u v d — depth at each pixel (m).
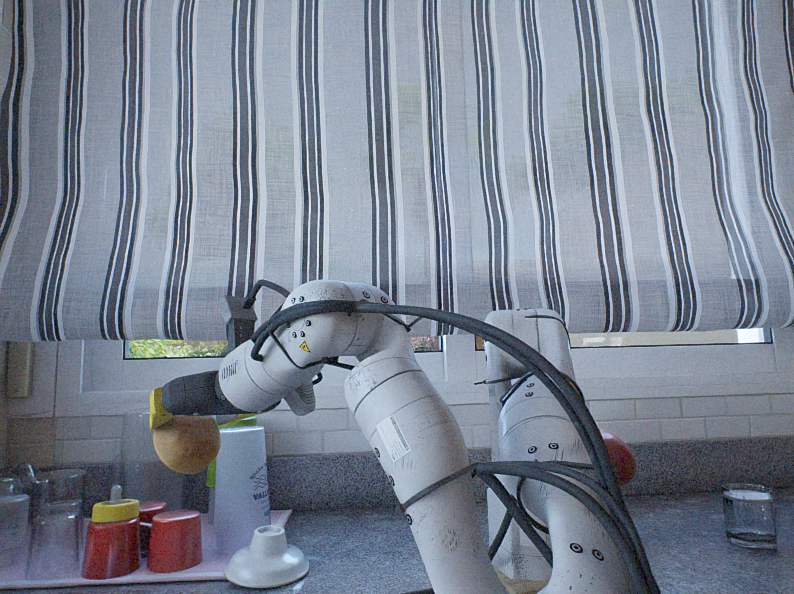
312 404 0.608
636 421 1.087
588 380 1.086
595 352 1.106
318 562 0.740
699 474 1.062
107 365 1.063
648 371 1.110
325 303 0.433
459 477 0.384
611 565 0.337
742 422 1.103
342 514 0.968
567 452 0.435
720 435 1.096
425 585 0.655
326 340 0.443
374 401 0.407
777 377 1.116
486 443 1.058
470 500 0.388
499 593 0.369
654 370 1.111
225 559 0.745
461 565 0.363
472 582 0.360
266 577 0.661
